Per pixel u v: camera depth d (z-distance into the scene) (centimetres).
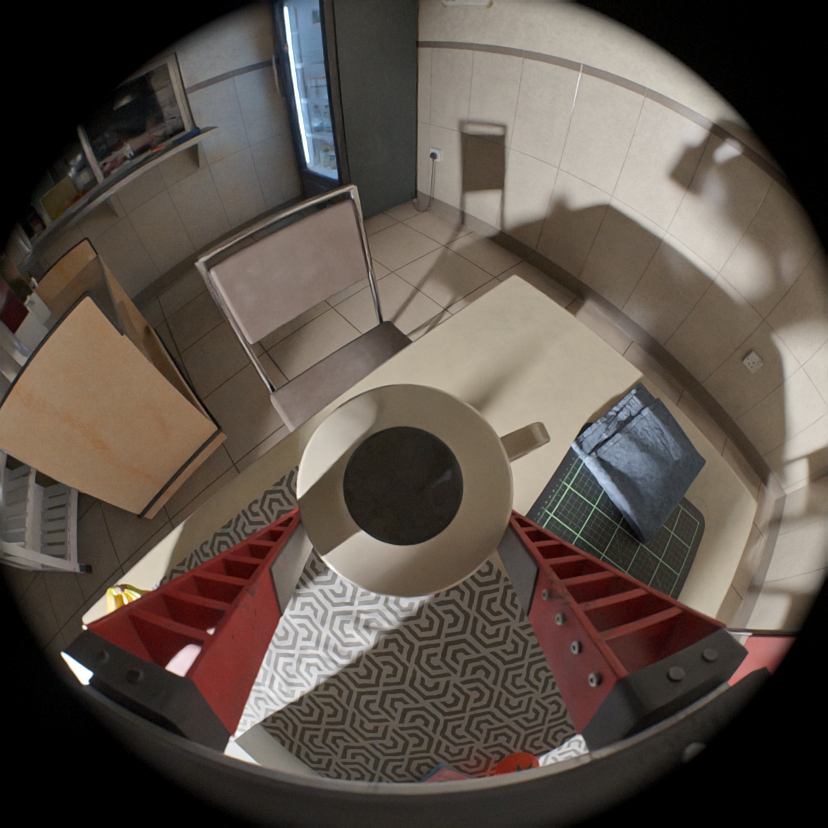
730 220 71.6
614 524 40.1
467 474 13.1
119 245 129.7
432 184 189.9
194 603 6.7
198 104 100.7
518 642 33.8
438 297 162.9
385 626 35.1
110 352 60.9
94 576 92.3
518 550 11.5
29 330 55.6
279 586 9.8
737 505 39.8
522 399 49.6
